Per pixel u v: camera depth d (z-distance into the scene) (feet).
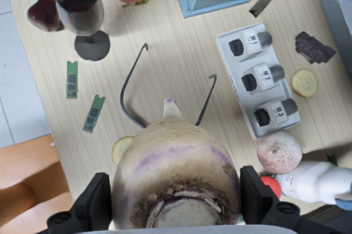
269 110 1.891
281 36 2.208
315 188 1.603
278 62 2.096
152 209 0.477
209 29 2.097
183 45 2.044
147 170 0.493
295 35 2.234
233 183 0.528
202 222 0.477
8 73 4.540
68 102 1.844
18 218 4.293
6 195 3.509
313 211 2.090
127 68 1.945
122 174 0.524
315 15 2.291
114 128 1.882
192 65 2.039
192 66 2.038
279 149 1.759
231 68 2.081
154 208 0.474
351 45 2.235
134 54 1.966
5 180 4.318
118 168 0.560
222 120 2.035
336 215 1.880
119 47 1.951
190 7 2.002
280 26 2.217
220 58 2.088
